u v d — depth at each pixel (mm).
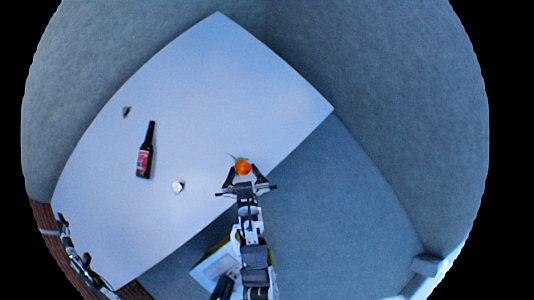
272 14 1231
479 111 285
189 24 912
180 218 665
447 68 414
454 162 580
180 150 724
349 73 1061
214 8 927
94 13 420
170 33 871
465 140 452
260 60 804
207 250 1276
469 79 297
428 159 806
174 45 840
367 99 1069
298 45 1290
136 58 828
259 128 738
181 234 650
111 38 605
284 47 1455
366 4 598
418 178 973
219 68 799
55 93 485
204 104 763
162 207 674
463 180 516
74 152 728
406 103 785
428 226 1019
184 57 820
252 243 447
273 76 786
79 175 699
